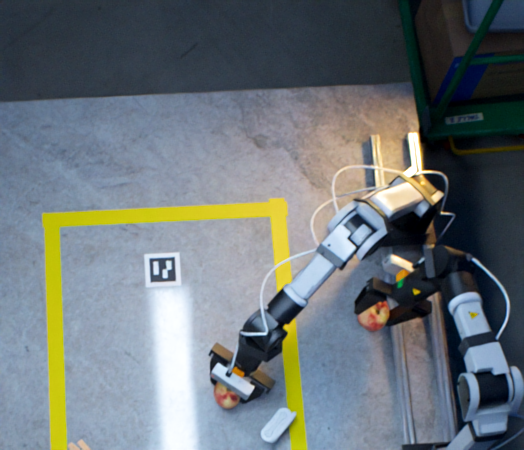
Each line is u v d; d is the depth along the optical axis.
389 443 1.934
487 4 2.620
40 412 1.936
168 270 2.014
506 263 2.886
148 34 3.051
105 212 2.043
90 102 2.105
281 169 2.075
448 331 2.831
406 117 2.110
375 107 2.115
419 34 2.847
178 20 3.065
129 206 2.048
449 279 1.593
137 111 2.102
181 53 3.037
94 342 1.974
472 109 2.820
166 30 3.056
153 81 3.011
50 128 2.088
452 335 2.829
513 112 2.820
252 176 2.070
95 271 2.011
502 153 2.974
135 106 2.105
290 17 3.075
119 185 2.059
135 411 1.940
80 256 2.018
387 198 1.716
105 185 2.058
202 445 1.926
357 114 2.110
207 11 3.075
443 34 2.643
